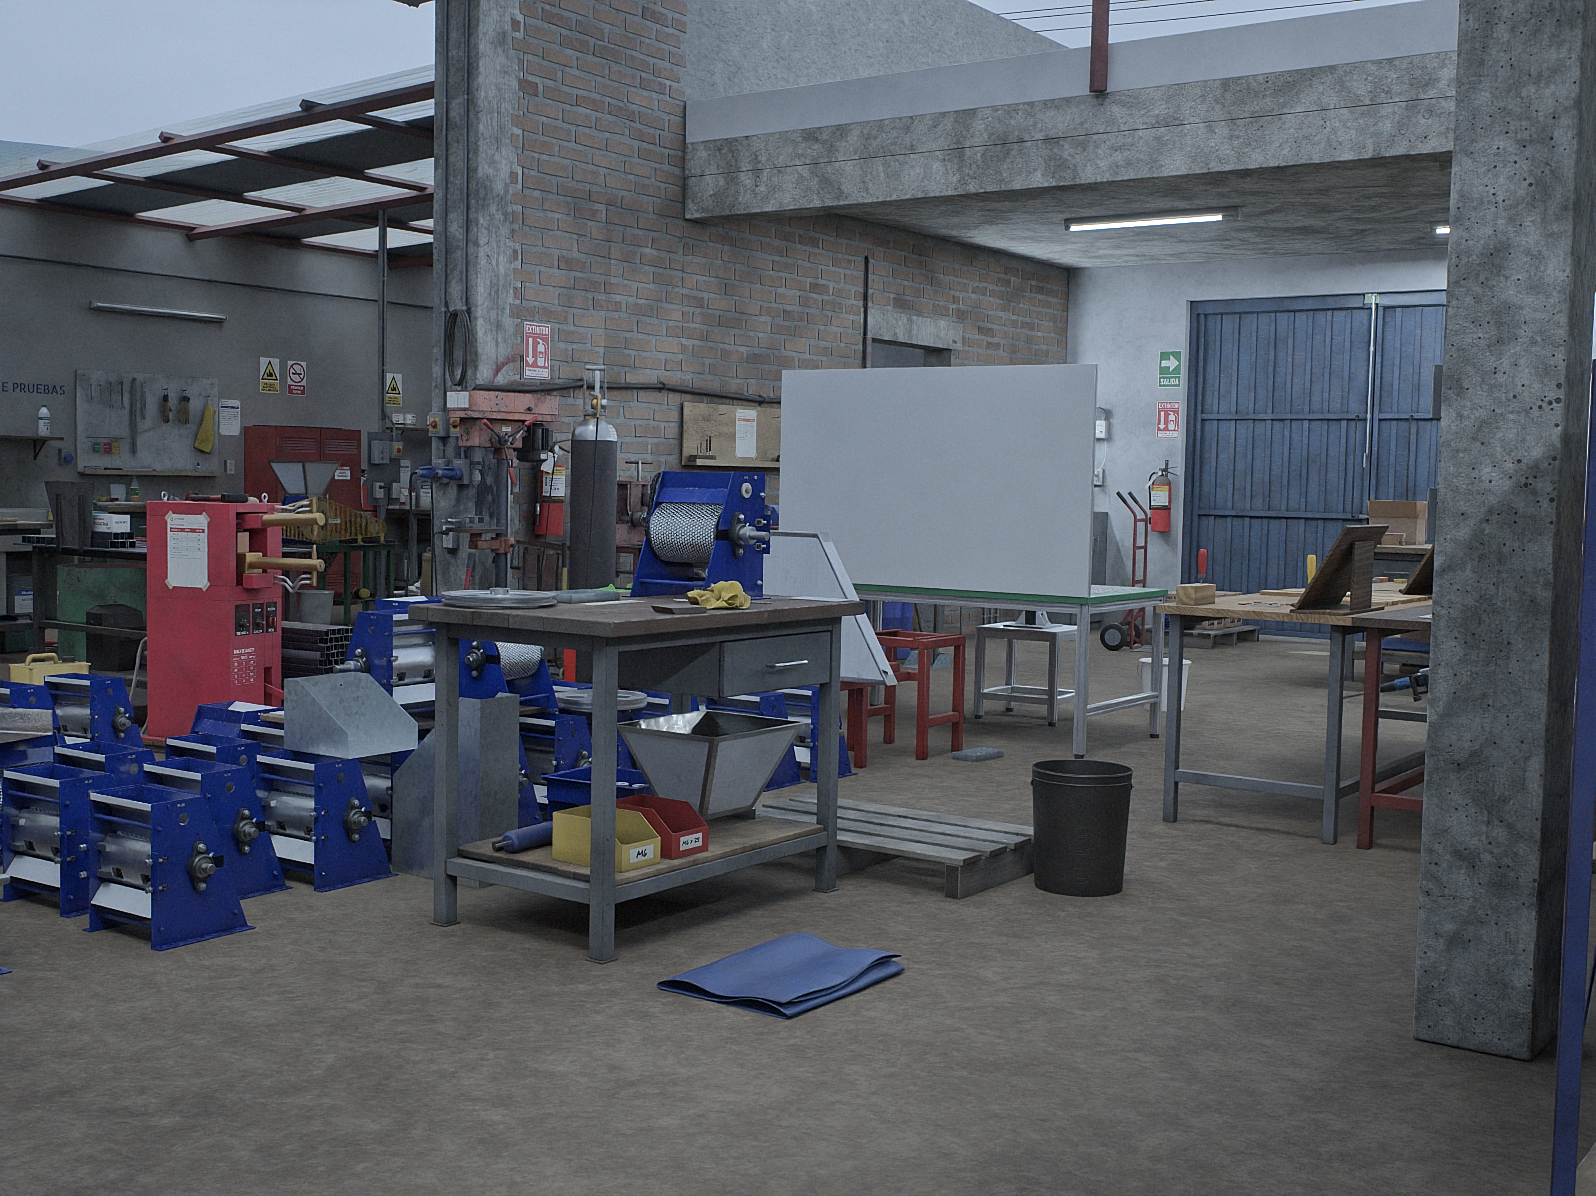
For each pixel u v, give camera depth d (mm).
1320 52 8337
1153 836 6036
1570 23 3581
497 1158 3082
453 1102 3351
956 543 7982
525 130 9496
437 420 9398
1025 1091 3478
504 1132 3204
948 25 12965
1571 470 3707
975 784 7000
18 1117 3228
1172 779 6281
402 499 16350
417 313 16601
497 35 9289
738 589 4709
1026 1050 3730
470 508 9376
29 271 13422
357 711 5441
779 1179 3016
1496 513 3705
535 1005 3973
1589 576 2591
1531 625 3674
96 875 4516
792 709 7088
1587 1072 3663
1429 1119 3370
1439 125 8034
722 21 10816
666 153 10457
